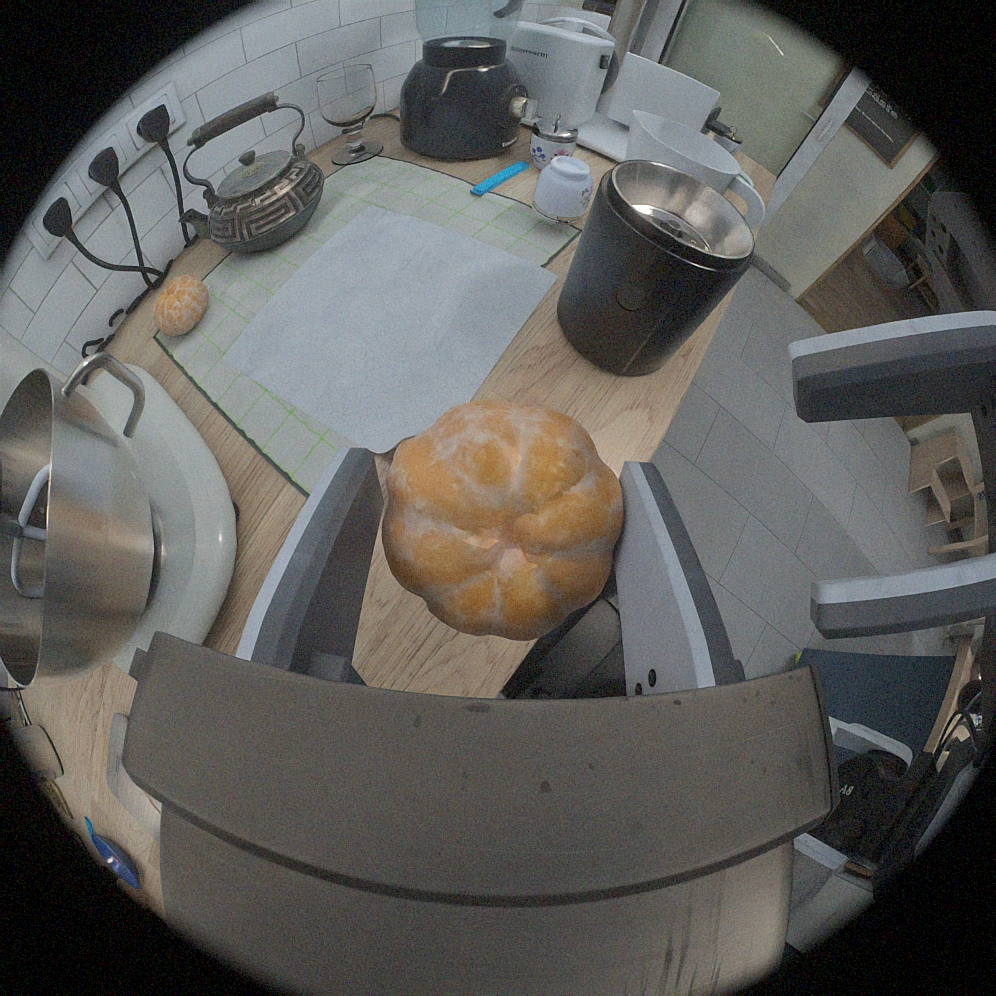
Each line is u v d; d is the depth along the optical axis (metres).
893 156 0.437
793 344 0.053
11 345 0.086
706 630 0.056
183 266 0.323
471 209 0.364
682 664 0.055
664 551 0.070
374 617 0.273
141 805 0.169
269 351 0.306
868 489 1.426
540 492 0.081
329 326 0.316
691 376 0.343
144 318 0.304
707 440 1.353
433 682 0.267
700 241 0.241
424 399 0.309
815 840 0.196
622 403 0.328
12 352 0.087
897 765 0.182
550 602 0.086
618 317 0.264
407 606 0.277
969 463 1.094
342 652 0.072
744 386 1.431
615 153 0.401
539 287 0.345
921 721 0.416
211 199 0.244
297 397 0.299
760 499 1.329
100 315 0.254
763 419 1.408
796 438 1.414
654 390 0.334
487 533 0.083
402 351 0.316
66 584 0.093
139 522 0.170
